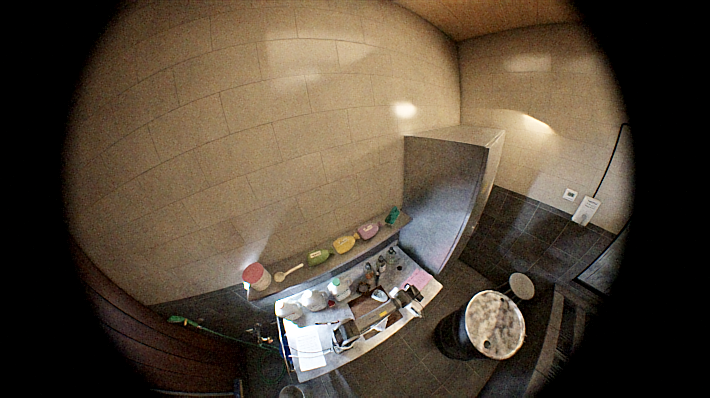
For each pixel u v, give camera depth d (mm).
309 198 566
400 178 812
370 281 820
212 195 370
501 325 320
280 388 410
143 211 219
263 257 541
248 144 391
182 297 342
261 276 433
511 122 630
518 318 287
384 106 594
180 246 326
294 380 501
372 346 439
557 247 363
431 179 637
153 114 187
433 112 789
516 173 691
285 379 497
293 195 527
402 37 502
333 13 339
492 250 967
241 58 283
